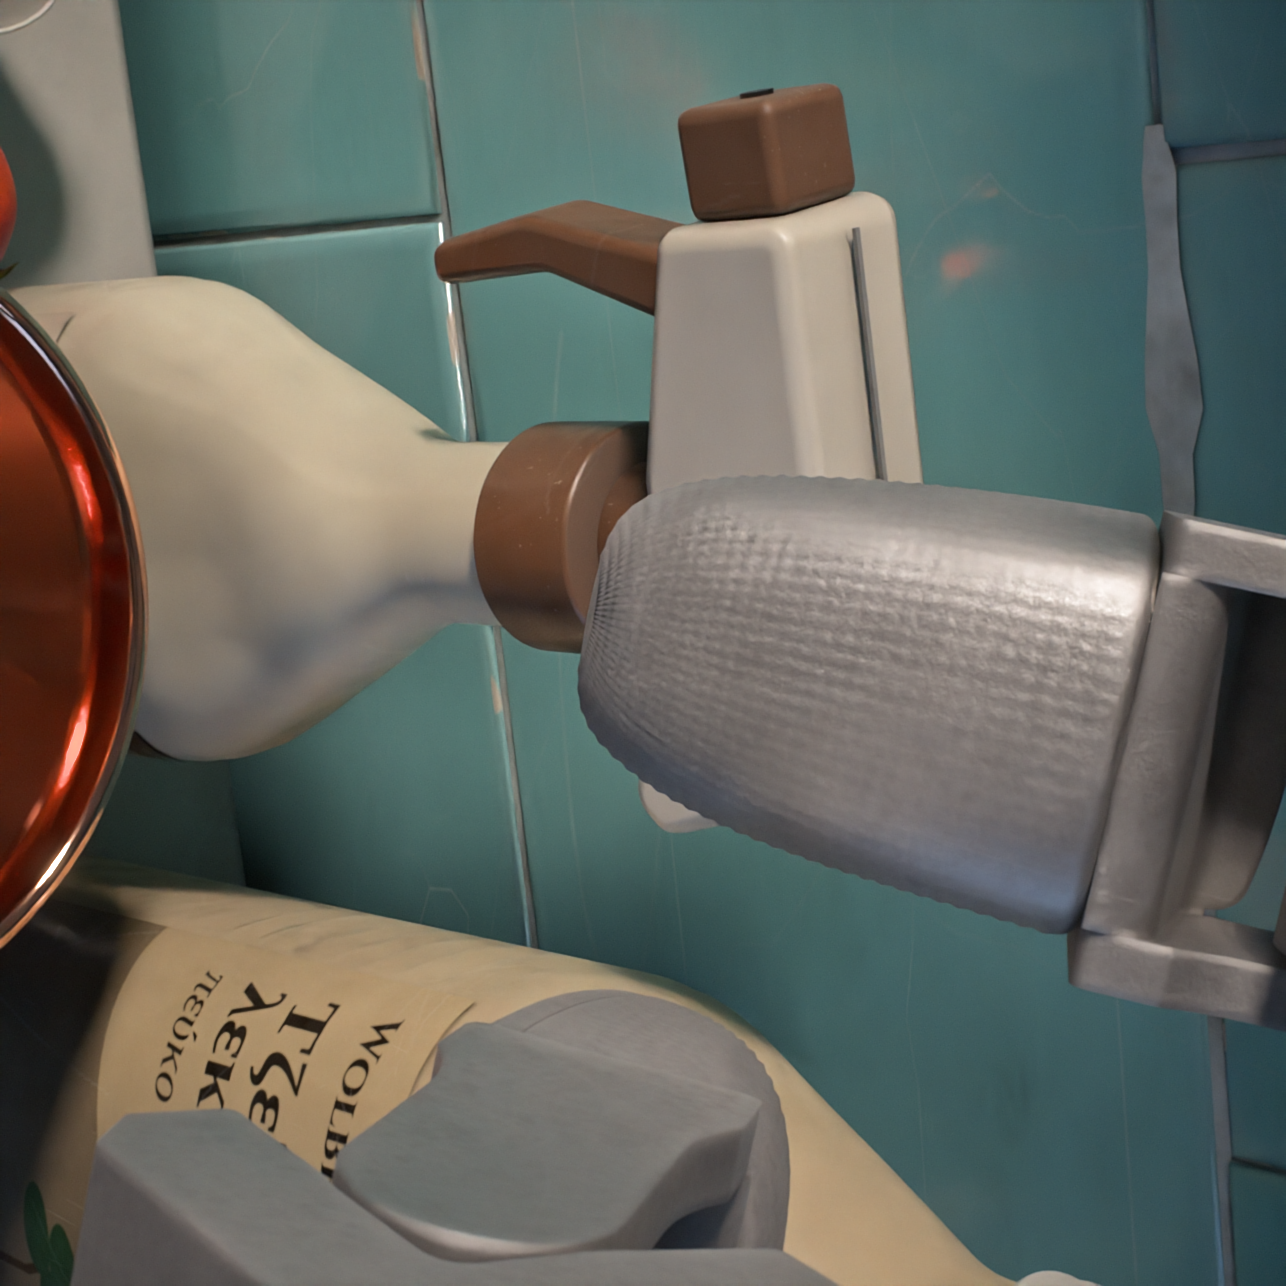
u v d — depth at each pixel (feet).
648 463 1.028
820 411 0.963
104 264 1.568
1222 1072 1.202
